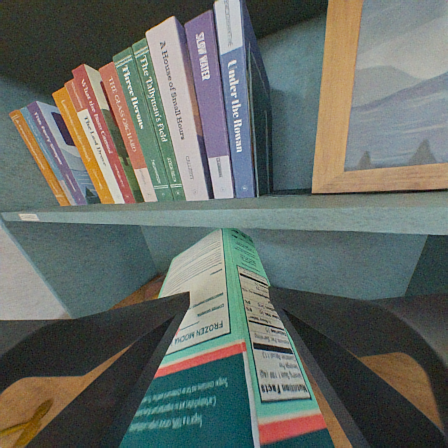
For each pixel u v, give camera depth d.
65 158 0.252
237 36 0.123
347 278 0.314
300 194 0.151
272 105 0.243
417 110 0.109
